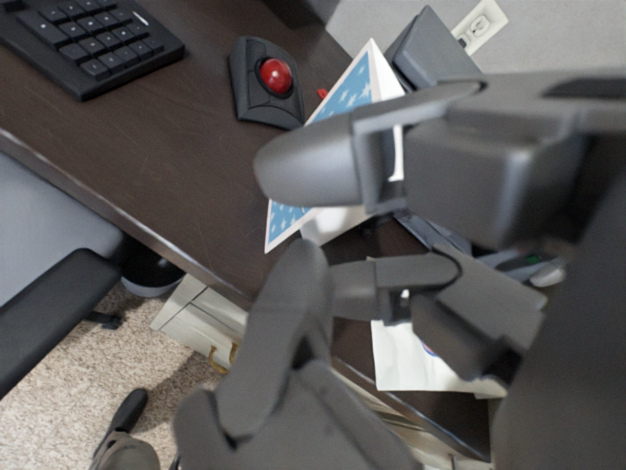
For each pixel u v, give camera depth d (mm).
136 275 1009
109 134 240
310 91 457
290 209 250
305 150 64
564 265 316
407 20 581
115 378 866
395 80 198
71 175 211
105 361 869
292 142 67
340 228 262
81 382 820
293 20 526
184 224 246
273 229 275
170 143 270
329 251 334
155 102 279
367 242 383
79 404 799
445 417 333
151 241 240
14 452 701
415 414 315
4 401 725
